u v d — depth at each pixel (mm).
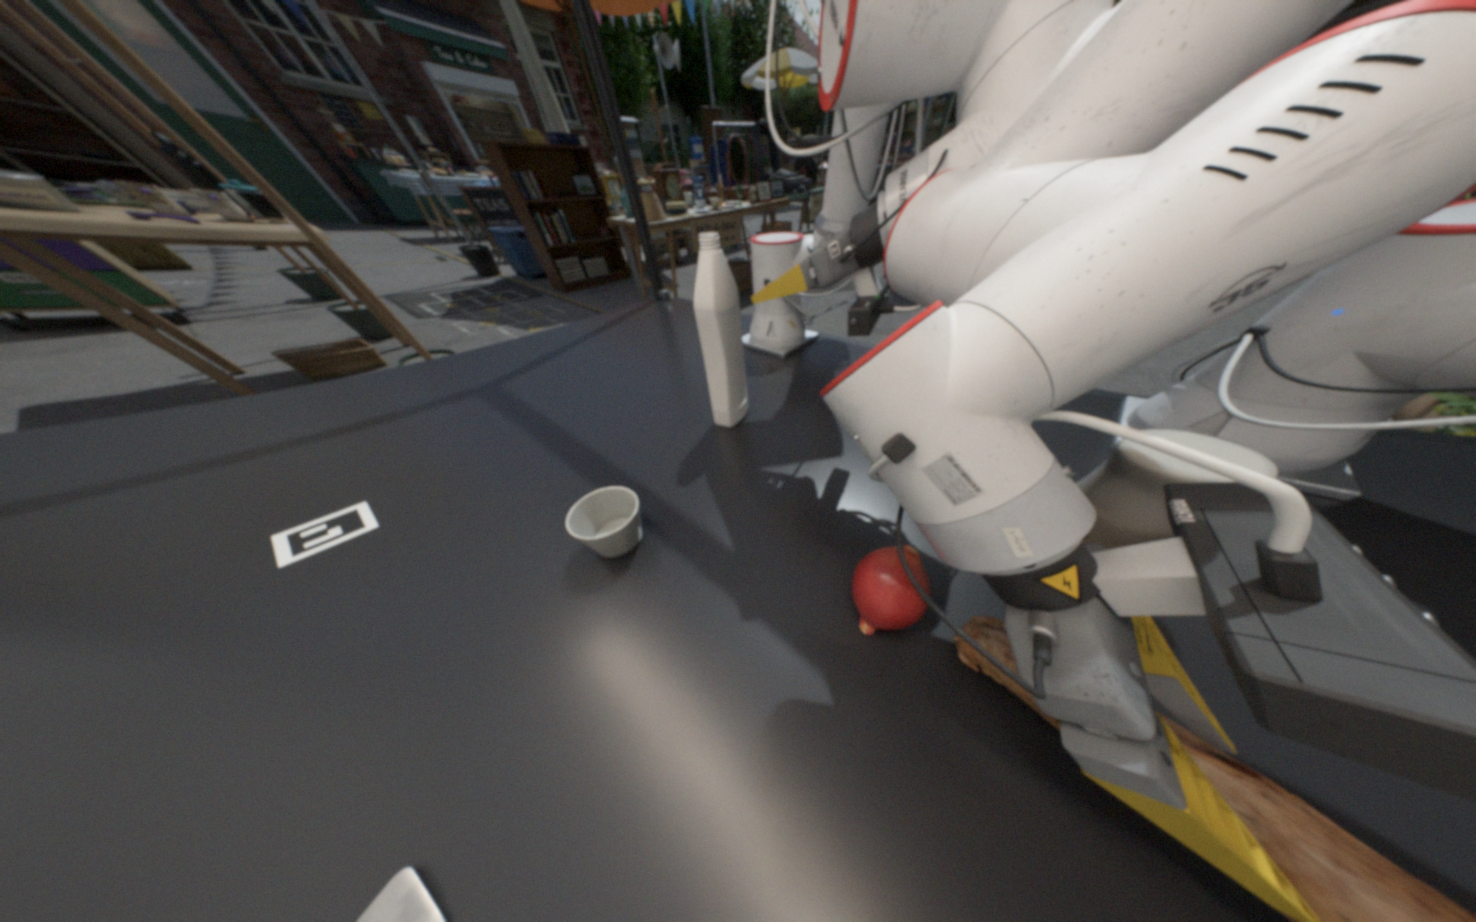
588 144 9012
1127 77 190
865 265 371
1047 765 267
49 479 562
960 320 167
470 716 305
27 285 2731
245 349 2717
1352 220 137
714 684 306
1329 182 132
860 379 171
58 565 457
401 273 4494
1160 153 154
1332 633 129
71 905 272
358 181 6961
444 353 2231
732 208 3026
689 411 647
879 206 332
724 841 243
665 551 412
